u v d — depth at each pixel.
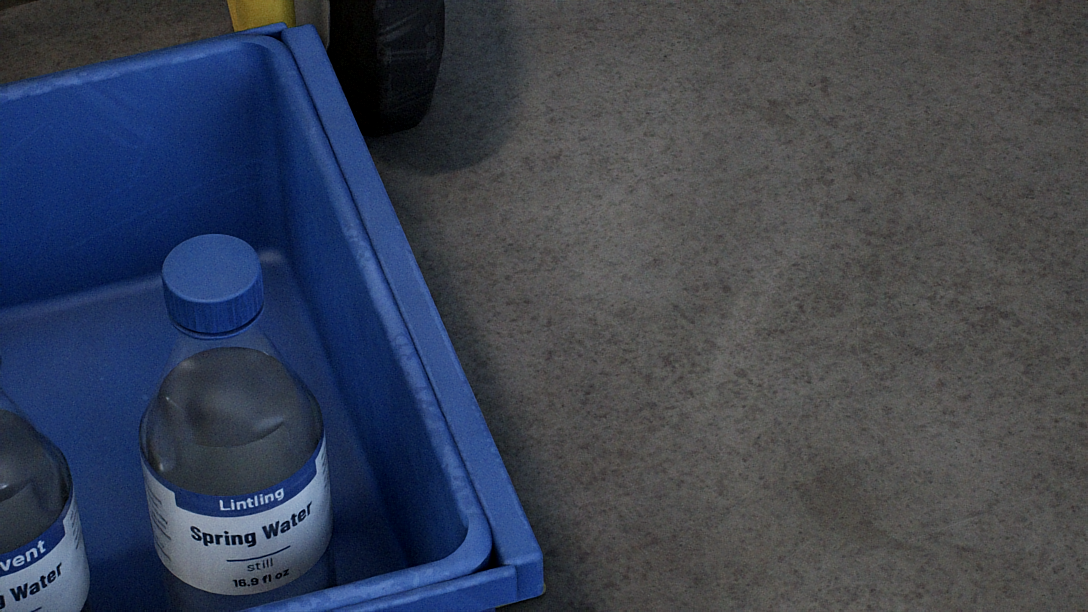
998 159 1.428
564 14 1.504
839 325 1.355
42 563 1.090
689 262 1.383
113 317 1.334
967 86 1.464
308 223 1.278
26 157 1.281
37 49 1.492
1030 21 1.497
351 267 1.200
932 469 1.295
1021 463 1.297
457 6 1.509
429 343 1.162
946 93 1.461
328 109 1.253
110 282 1.341
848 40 1.488
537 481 1.294
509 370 1.339
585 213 1.406
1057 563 1.259
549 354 1.345
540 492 1.290
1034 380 1.330
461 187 1.419
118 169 1.301
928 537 1.269
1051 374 1.333
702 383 1.332
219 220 1.338
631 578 1.257
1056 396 1.323
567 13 1.505
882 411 1.319
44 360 1.317
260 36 1.280
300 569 1.134
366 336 1.204
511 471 1.298
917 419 1.315
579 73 1.474
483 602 1.091
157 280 1.347
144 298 1.342
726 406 1.322
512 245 1.392
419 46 1.333
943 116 1.449
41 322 1.333
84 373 1.312
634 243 1.392
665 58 1.480
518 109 1.456
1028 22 1.496
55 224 1.310
